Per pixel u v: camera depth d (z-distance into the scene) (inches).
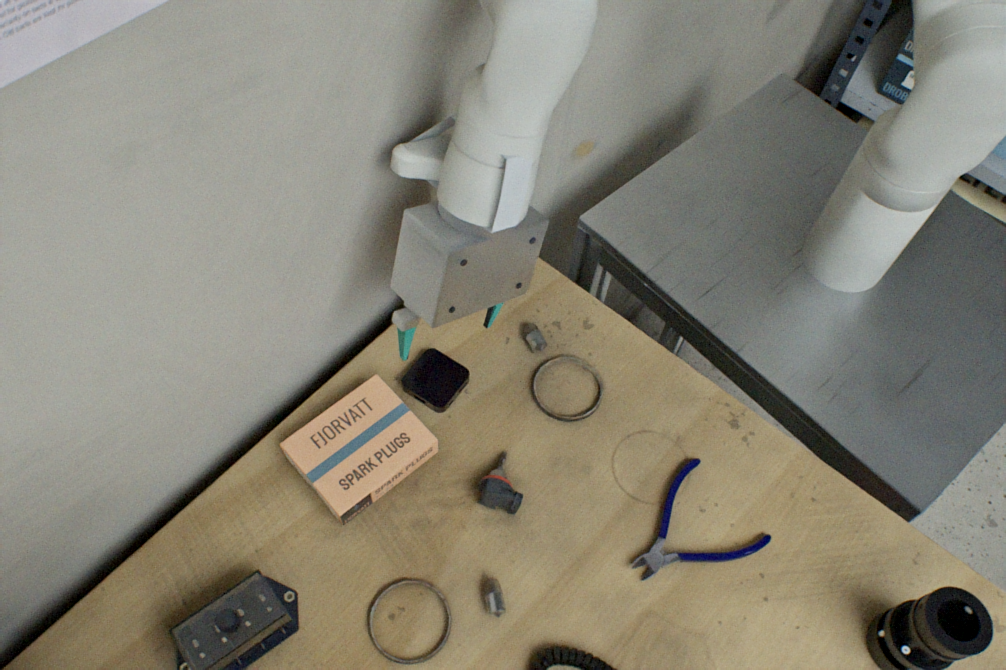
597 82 38.53
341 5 22.54
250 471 30.72
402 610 28.49
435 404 31.78
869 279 36.54
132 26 18.00
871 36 59.83
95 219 20.46
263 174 24.30
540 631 28.32
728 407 32.74
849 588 29.43
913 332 36.40
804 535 30.31
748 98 43.03
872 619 28.81
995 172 60.49
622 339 34.08
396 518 30.06
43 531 26.59
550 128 37.62
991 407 34.73
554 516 30.31
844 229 34.67
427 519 30.08
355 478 29.58
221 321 27.12
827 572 29.68
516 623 28.42
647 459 31.54
